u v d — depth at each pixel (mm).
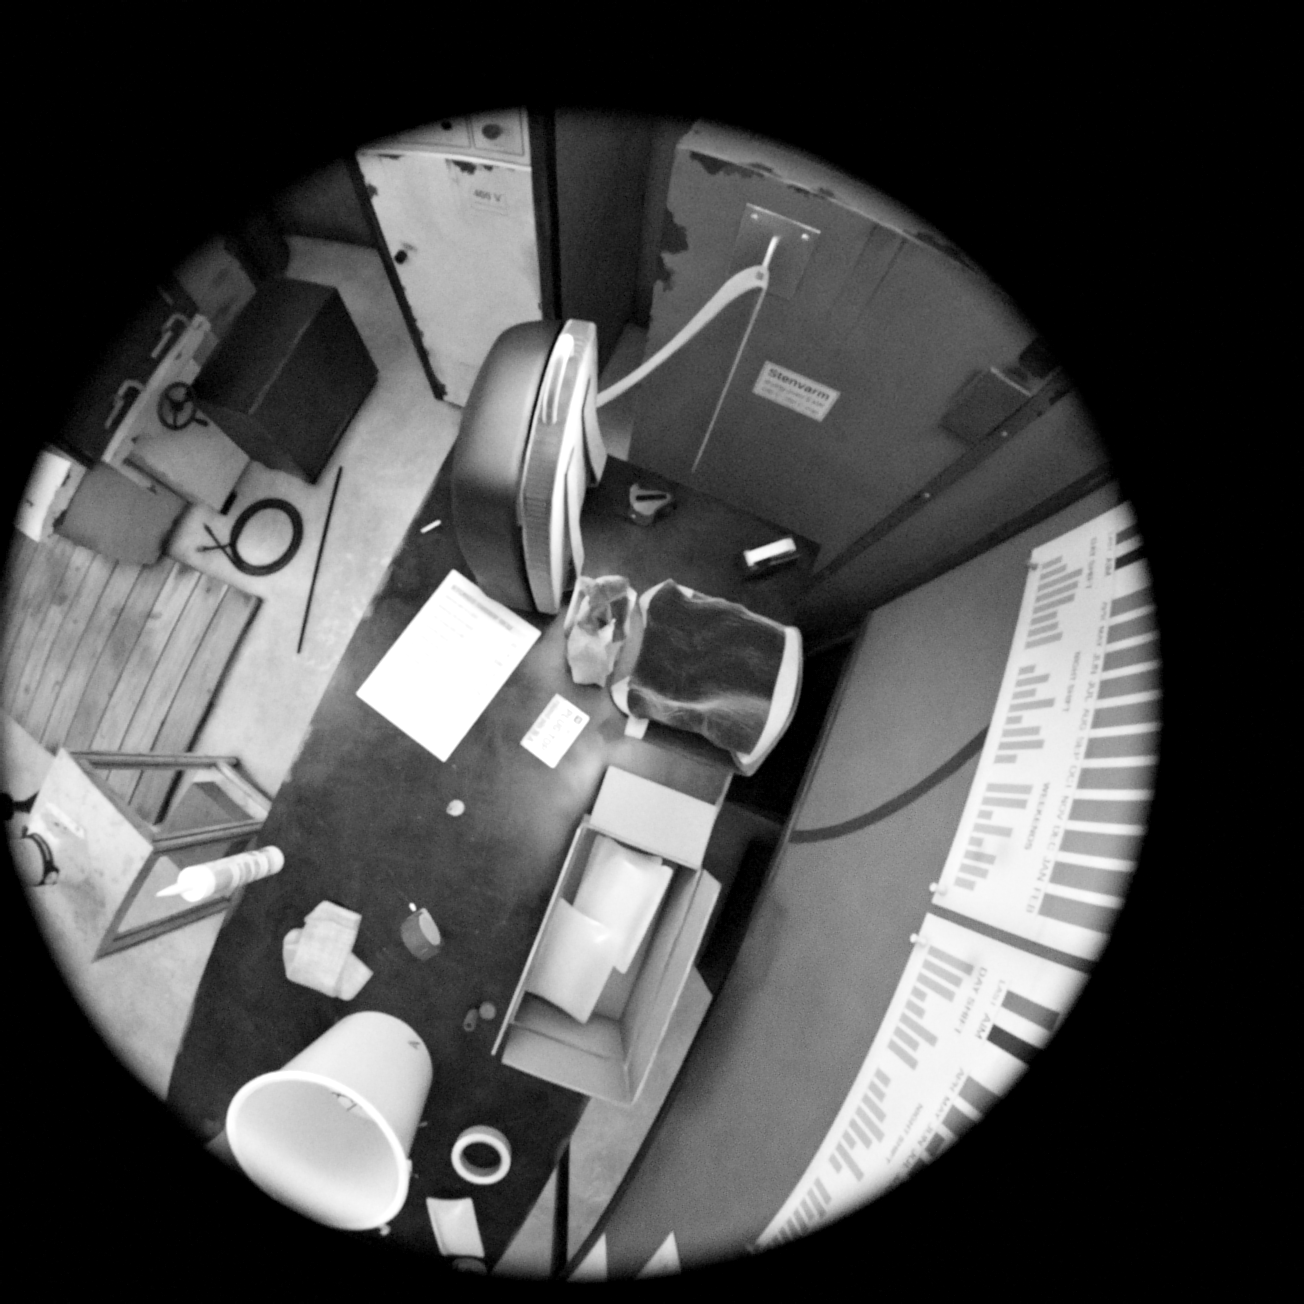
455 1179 824
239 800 1669
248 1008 867
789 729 1329
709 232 557
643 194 1454
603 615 714
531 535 647
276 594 1920
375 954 881
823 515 998
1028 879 378
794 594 963
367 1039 763
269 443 1667
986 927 401
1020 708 469
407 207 1103
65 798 1084
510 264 1190
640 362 2042
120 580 1890
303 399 1679
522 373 578
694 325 638
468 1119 841
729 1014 784
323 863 903
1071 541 465
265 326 1538
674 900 826
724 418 868
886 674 778
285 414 1634
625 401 2017
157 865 1785
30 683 1837
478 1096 847
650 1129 816
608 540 979
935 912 472
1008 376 536
